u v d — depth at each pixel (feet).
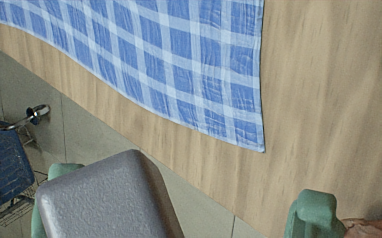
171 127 1.919
